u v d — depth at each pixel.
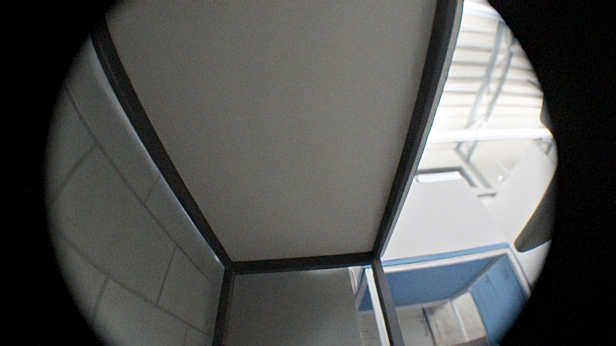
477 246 1.342
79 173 0.374
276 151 0.589
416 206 1.629
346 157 0.613
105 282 0.405
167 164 0.570
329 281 1.022
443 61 0.399
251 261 0.992
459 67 3.579
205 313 0.828
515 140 4.734
